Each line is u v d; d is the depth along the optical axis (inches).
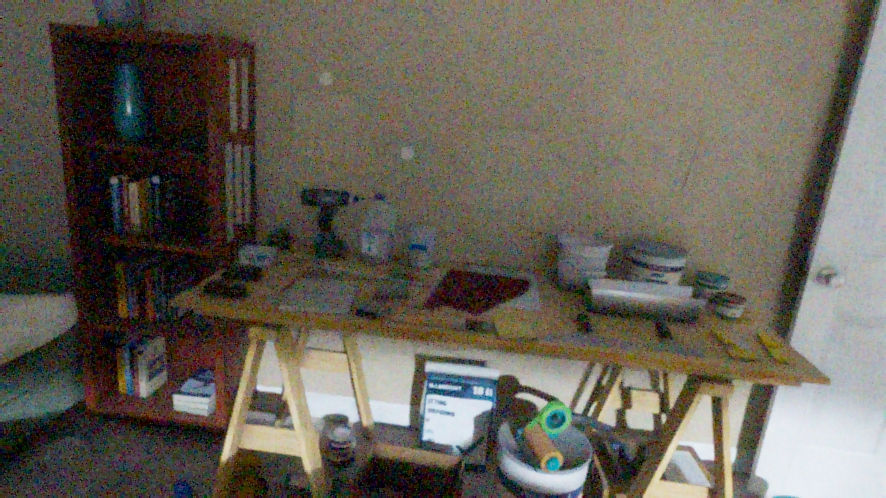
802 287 77.26
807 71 75.47
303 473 82.14
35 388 78.22
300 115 84.01
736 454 90.37
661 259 73.32
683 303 67.36
